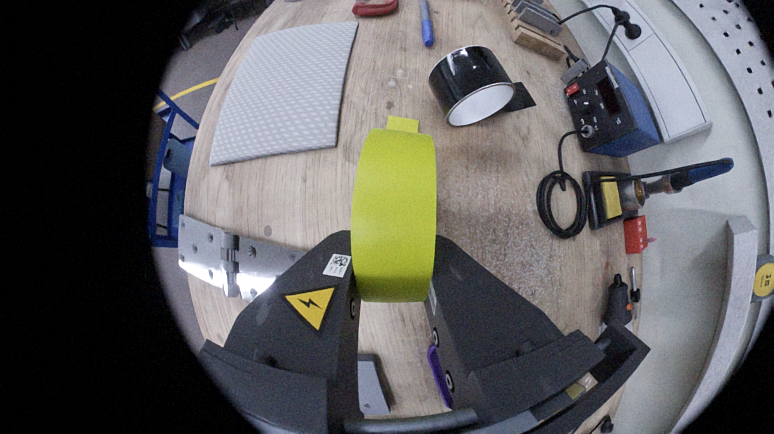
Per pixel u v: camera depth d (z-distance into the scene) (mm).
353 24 161
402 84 173
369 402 79
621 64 311
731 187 126
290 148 116
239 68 92
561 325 178
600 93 210
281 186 111
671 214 242
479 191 178
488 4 282
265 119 107
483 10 267
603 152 258
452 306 54
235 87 90
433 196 66
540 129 231
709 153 167
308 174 123
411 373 112
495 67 132
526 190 199
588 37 374
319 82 134
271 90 112
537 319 52
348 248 68
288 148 115
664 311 213
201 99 429
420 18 206
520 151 208
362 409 73
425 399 106
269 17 113
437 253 81
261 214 98
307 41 133
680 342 149
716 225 151
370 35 171
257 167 102
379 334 114
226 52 540
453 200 166
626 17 223
